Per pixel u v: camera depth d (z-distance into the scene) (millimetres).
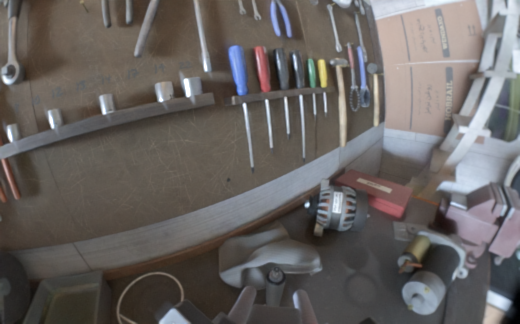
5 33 140
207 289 288
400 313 100
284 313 63
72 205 250
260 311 68
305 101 426
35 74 190
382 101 747
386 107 811
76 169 248
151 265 346
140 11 244
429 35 398
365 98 580
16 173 194
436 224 192
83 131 207
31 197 212
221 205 418
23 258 223
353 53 514
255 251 341
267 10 339
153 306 248
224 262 354
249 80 350
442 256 100
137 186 297
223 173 362
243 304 114
